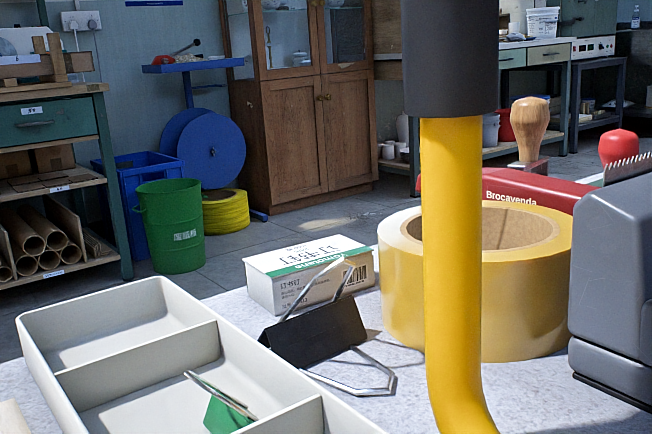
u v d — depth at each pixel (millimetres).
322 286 344
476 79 163
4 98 2115
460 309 186
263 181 3272
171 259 2538
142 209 2514
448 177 175
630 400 234
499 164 4166
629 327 226
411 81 170
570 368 263
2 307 2351
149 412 246
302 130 3285
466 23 159
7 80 2103
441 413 198
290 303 335
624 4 5015
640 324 222
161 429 234
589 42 4320
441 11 159
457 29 159
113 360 253
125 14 2987
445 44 161
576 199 332
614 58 4412
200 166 3048
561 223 300
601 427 223
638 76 5052
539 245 273
